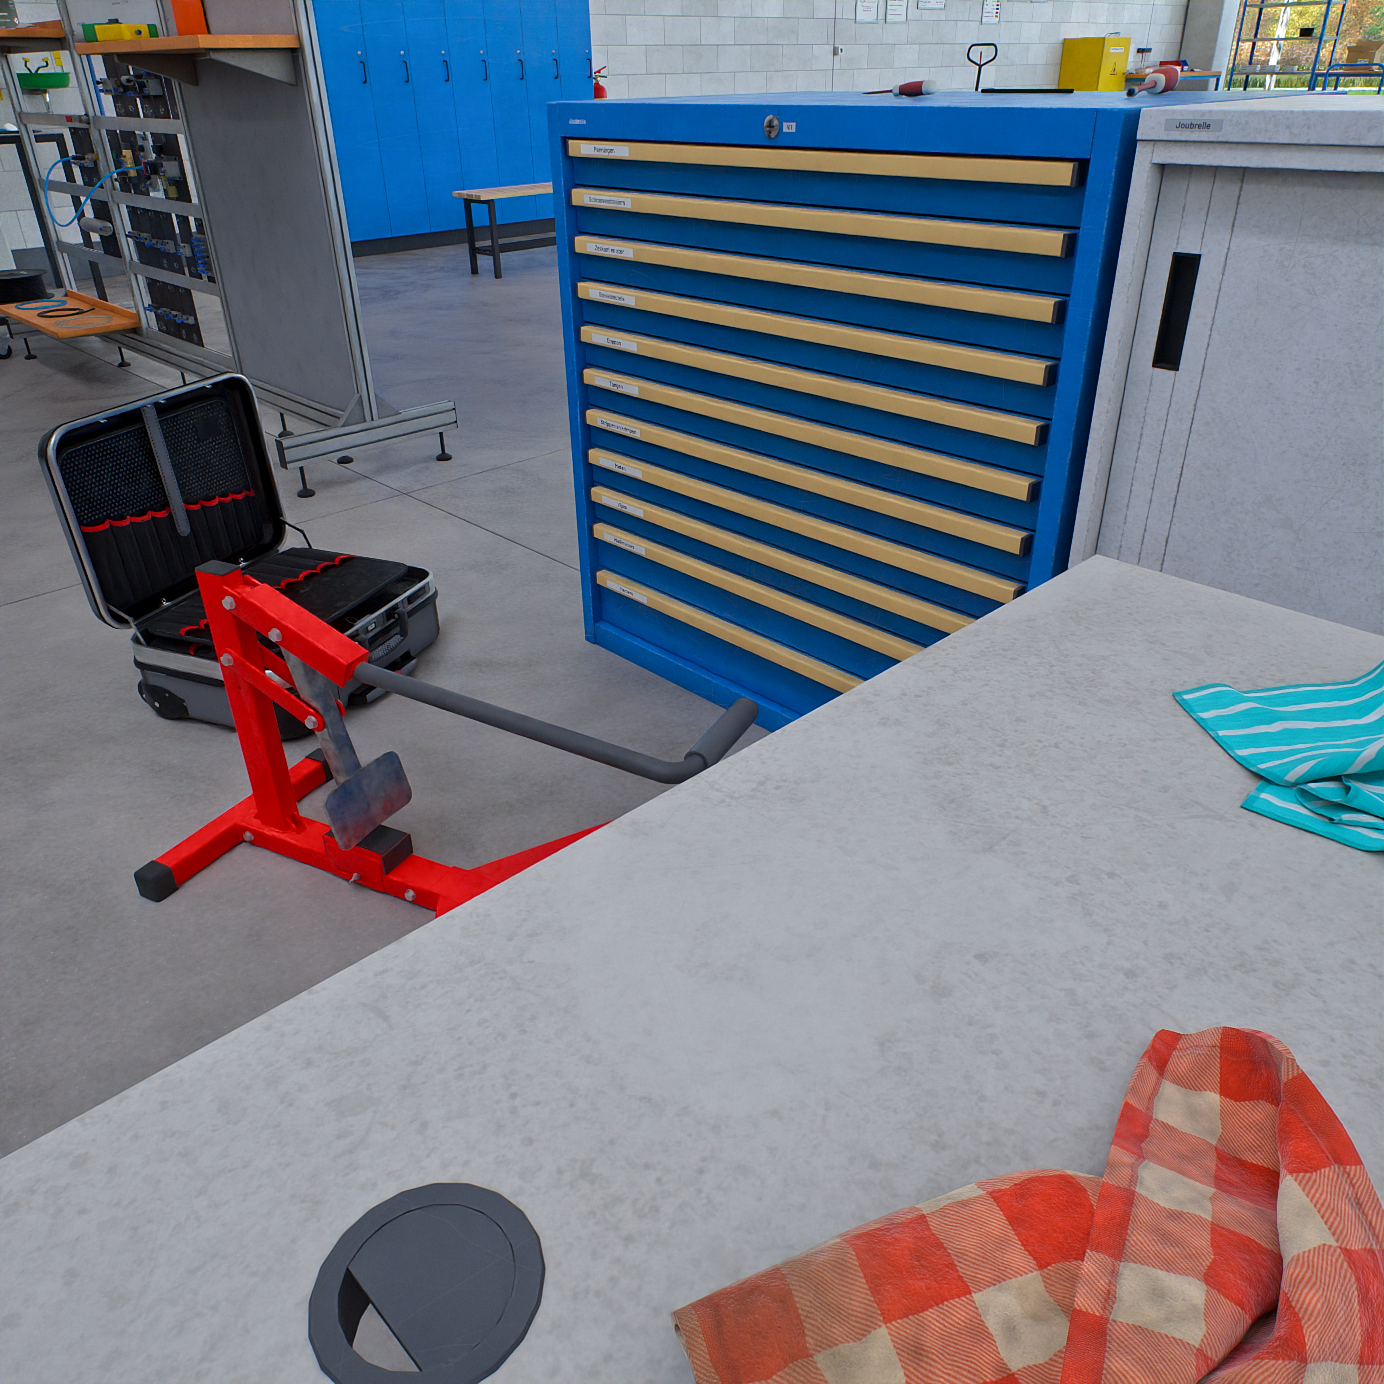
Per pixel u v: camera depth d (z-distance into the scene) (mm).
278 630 1461
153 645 2038
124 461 2029
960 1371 300
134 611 2091
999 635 720
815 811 553
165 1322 332
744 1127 389
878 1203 363
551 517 2960
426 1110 398
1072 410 1344
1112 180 1216
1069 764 586
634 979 453
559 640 2321
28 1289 342
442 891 1552
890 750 601
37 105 6134
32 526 2965
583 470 2115
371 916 1571
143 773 1904
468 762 1916
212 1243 354
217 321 5400
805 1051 419
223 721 2001
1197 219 1193
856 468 1651
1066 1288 316
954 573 1561
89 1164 381
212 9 3000
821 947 468
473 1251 349
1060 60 12539
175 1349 325
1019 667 681
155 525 2105
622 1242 352
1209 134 1126
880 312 1522
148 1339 328
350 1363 319
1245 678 664
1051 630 725
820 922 482
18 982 1469
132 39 2834
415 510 3025
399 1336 326
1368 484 1163
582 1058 418
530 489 3161
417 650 2242
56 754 1962
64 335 4089
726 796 566
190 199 3556
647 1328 328
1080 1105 395
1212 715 625
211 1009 1420
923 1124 389
